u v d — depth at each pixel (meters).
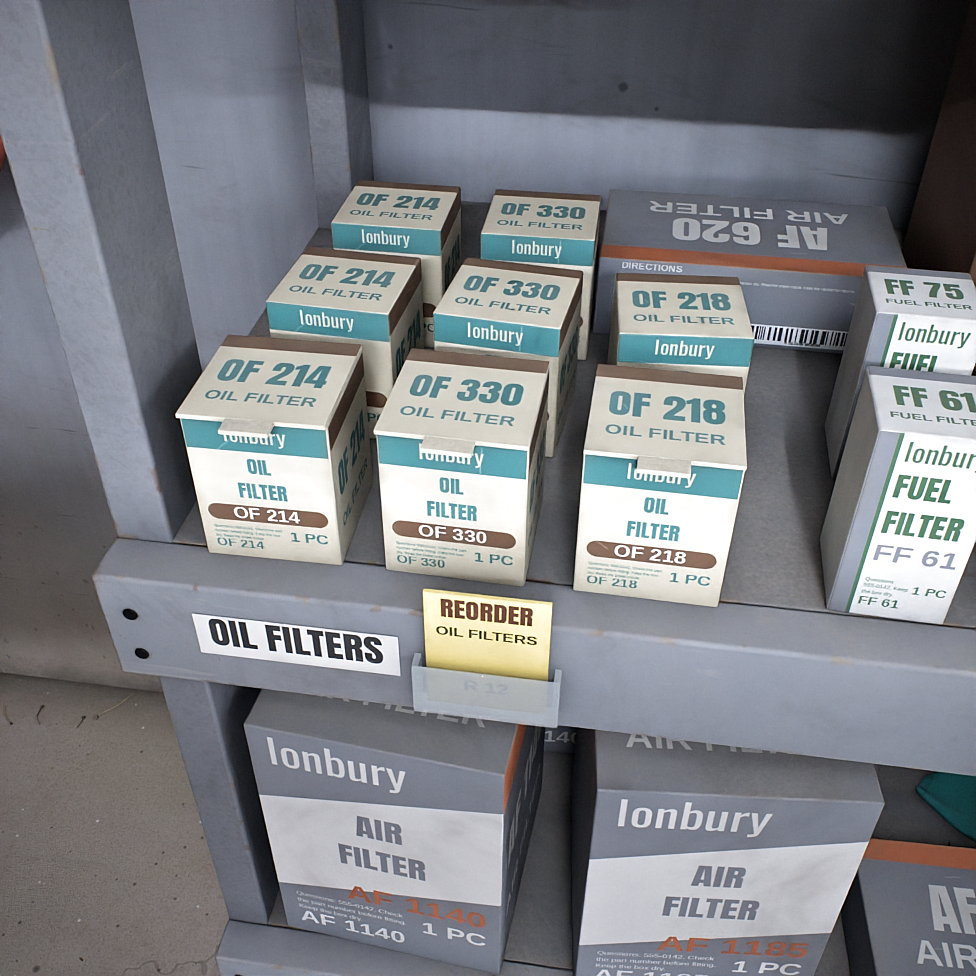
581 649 0.605
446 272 0.815
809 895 0.791
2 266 1.216
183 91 1.052
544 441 0.648
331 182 0.989
